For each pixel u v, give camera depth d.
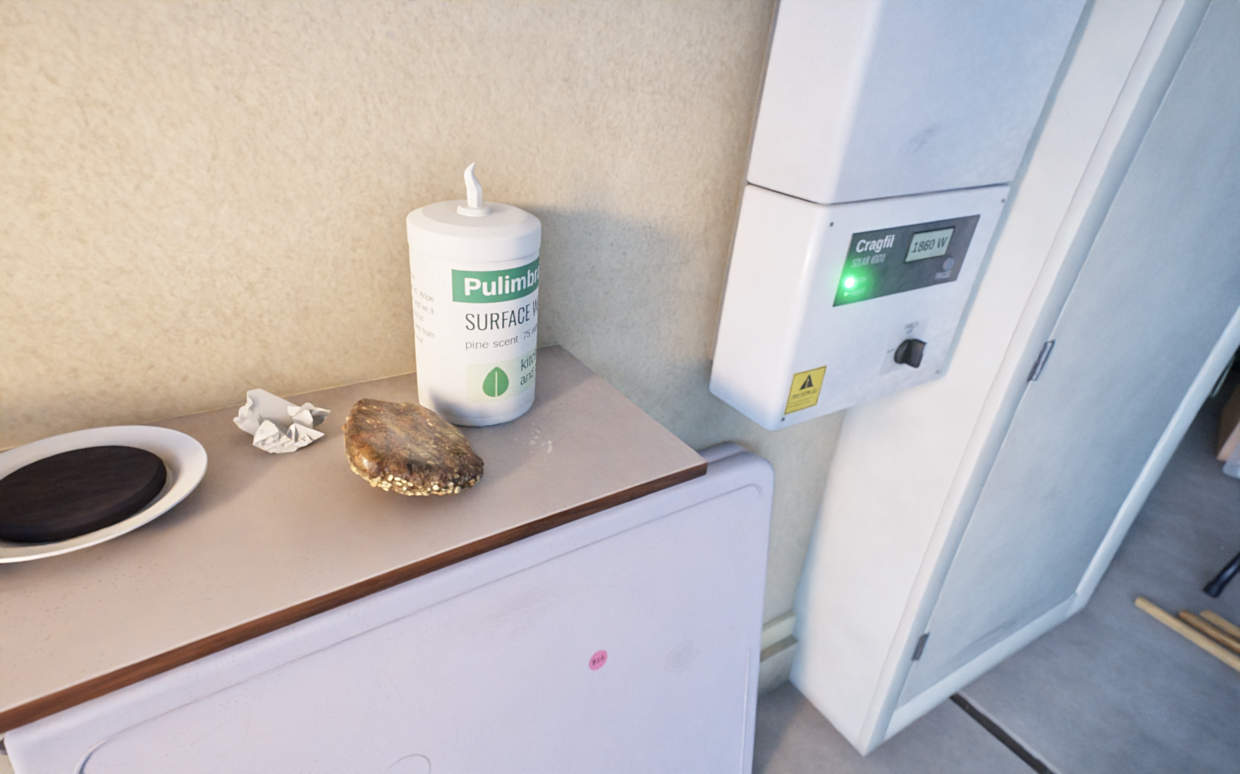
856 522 1.302
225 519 0.512
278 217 0.600
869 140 0.730
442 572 0.784
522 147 0.692
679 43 0.739
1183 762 1.492
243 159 0.569
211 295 0.600
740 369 0.898
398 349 0.715
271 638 0.695
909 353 0.945
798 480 1.281
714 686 1.140
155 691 0.647
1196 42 0.848
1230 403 2.822
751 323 0.864
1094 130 0.878
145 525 0.503
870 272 0.832
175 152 0.544
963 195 0.867
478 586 0.810
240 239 0.593
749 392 0.893
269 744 0.725
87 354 0.573
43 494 0.498
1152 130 0.892
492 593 0.825
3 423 0.565
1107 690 1.628
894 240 0.829
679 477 0.611
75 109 0.505
